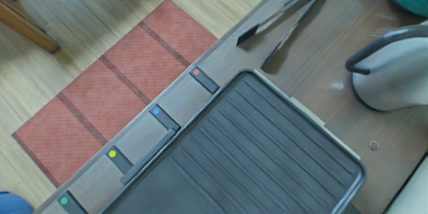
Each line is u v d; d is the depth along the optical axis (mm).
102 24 1452
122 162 345
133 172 291
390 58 338
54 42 1364
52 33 1437
